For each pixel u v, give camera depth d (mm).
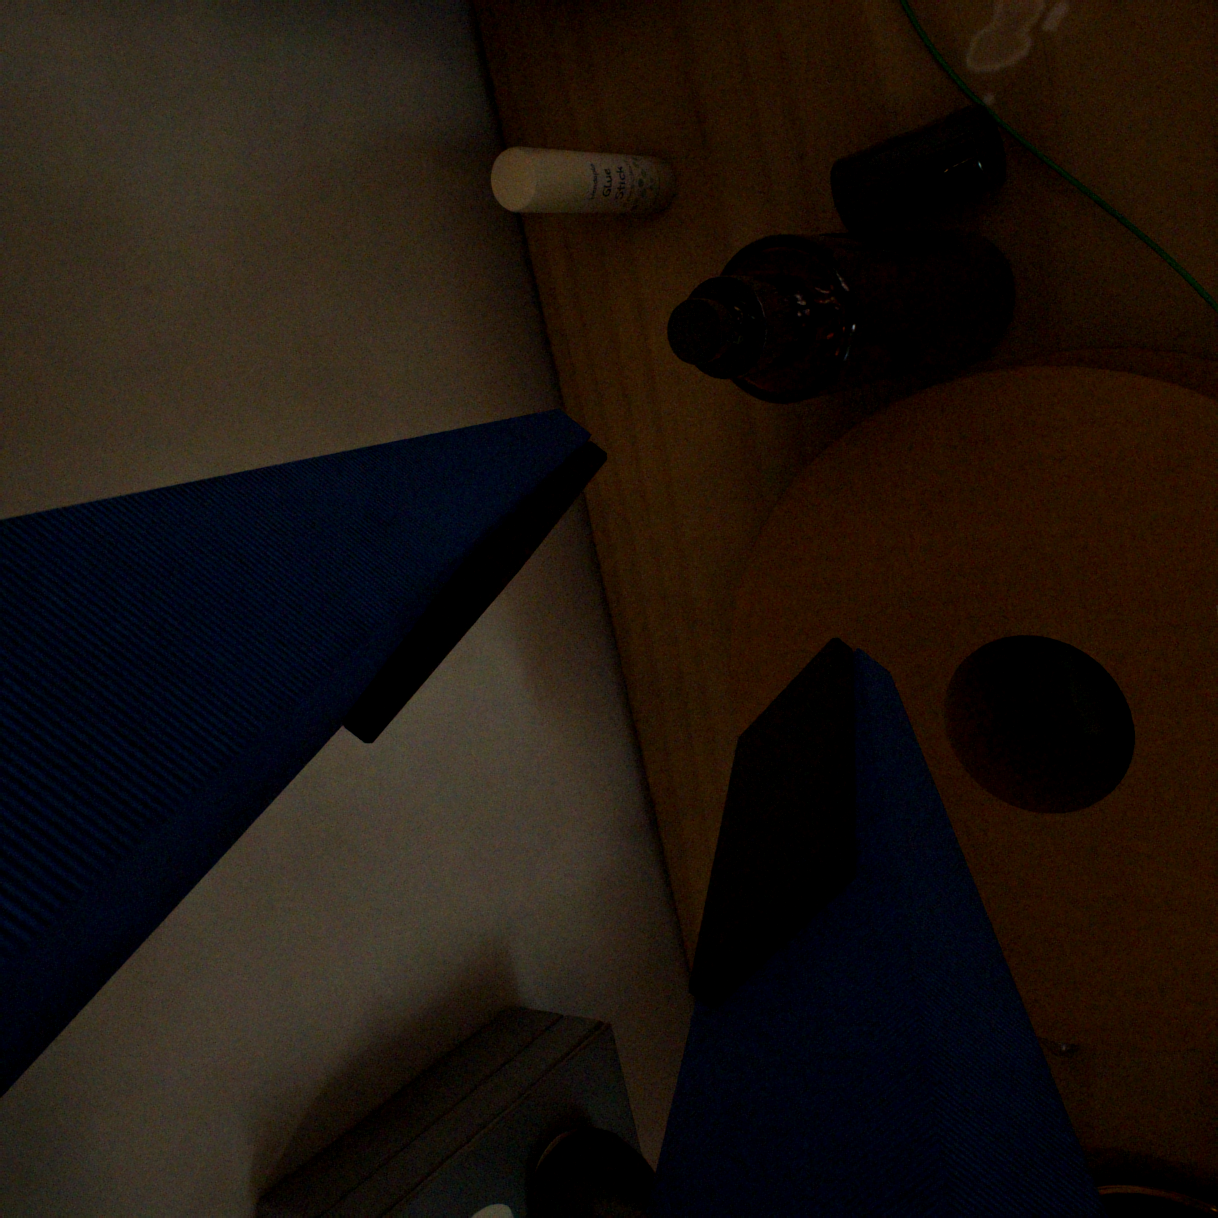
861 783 70
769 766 81
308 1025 380
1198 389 351
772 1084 54
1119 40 345
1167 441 302
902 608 355
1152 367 357
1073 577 324
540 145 471
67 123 342
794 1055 54
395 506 53
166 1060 341
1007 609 337
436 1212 350
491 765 453
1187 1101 410
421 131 453
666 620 491
